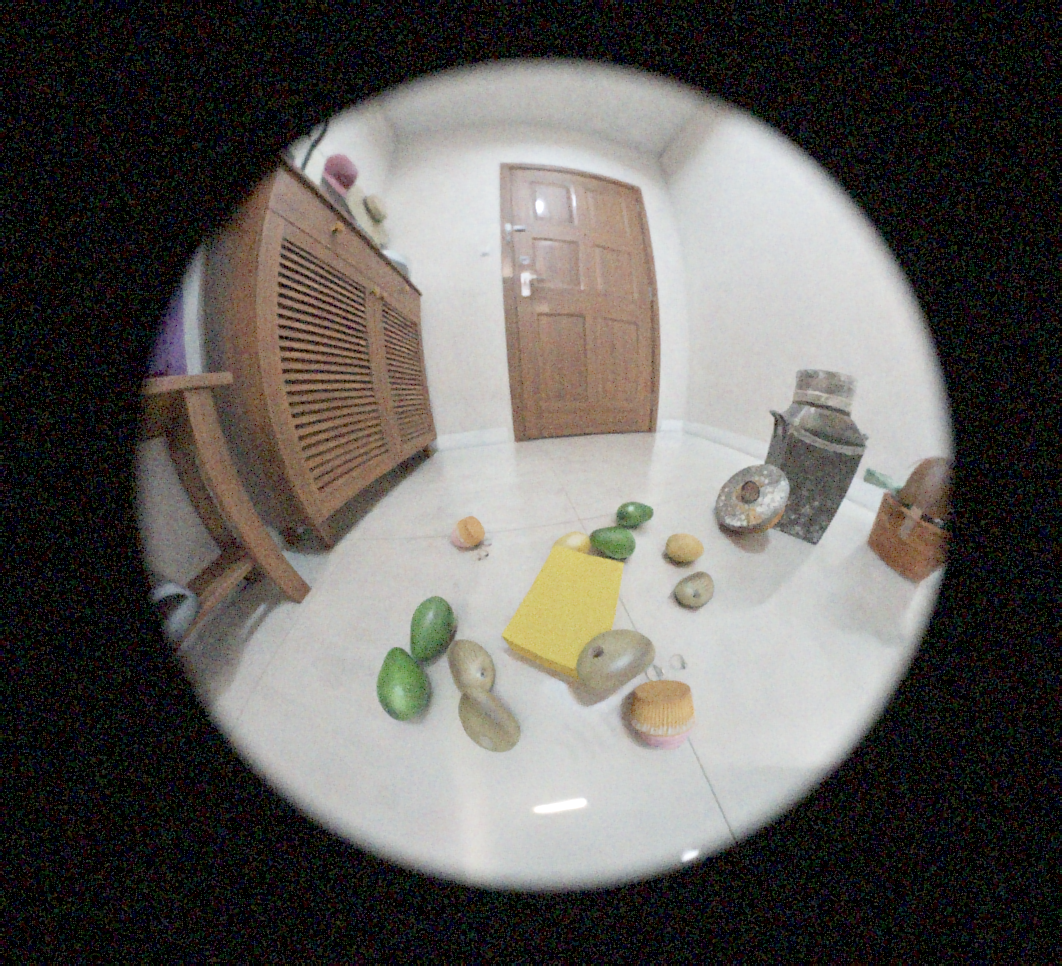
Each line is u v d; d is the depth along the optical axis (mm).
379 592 233
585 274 808
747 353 642
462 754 66
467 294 777
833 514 144
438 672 142
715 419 1003
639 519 354
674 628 175
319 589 199
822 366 269
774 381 537
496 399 1064
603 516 428
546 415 1152
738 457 738
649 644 115
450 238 585
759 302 442
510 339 925
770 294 363
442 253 624
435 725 87
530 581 280
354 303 305
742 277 453
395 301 499
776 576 177
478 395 1036
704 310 807
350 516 446
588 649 126
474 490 591
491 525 422
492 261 708
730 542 282
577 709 113
